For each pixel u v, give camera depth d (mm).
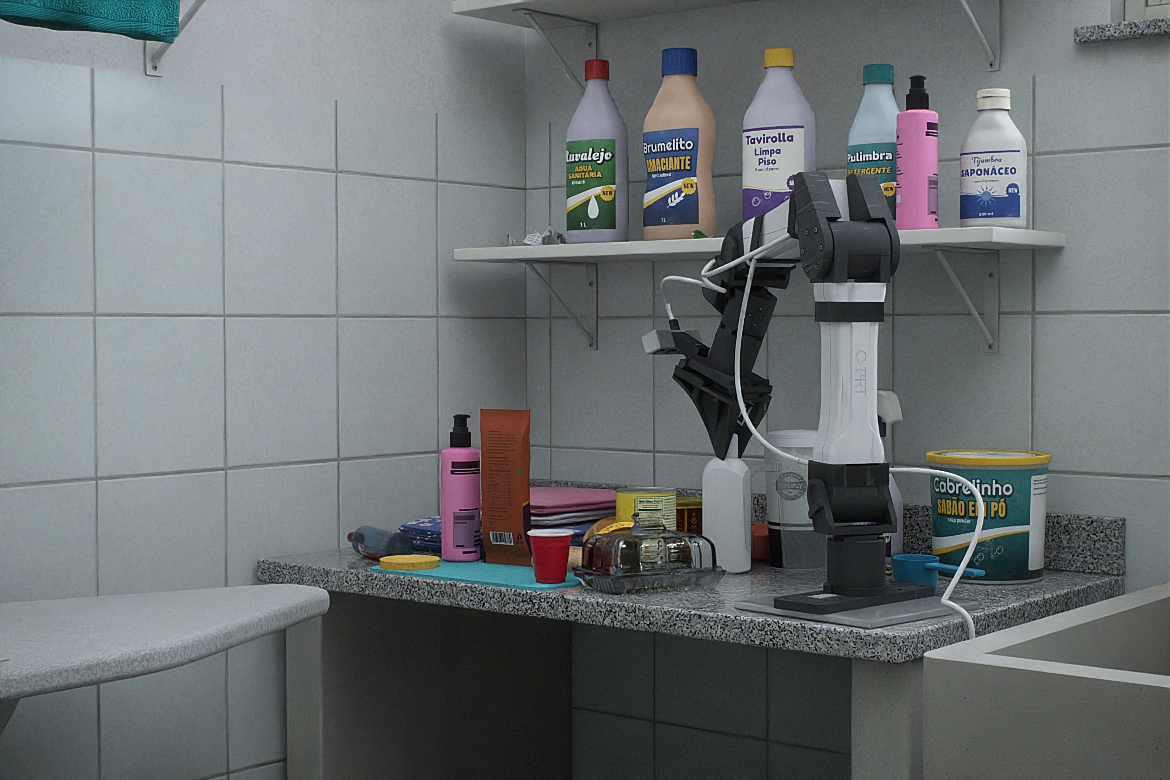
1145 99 2180
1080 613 1905
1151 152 2176
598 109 2557
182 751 2306
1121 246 2203
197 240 2312
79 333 2176
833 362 1931
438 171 2654
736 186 2558
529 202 2803
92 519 2194
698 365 2216
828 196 1939
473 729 2595
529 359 2811
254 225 2385
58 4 1772
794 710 2518
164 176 2270
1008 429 2303
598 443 2728
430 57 2640
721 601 1996
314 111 2463
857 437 1924
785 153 2354
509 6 2568
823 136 2466
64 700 2168
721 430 2214
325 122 2479
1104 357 2220
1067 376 2251
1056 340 2259
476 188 2719
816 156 2473
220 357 2344
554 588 2094
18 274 2109
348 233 2516
